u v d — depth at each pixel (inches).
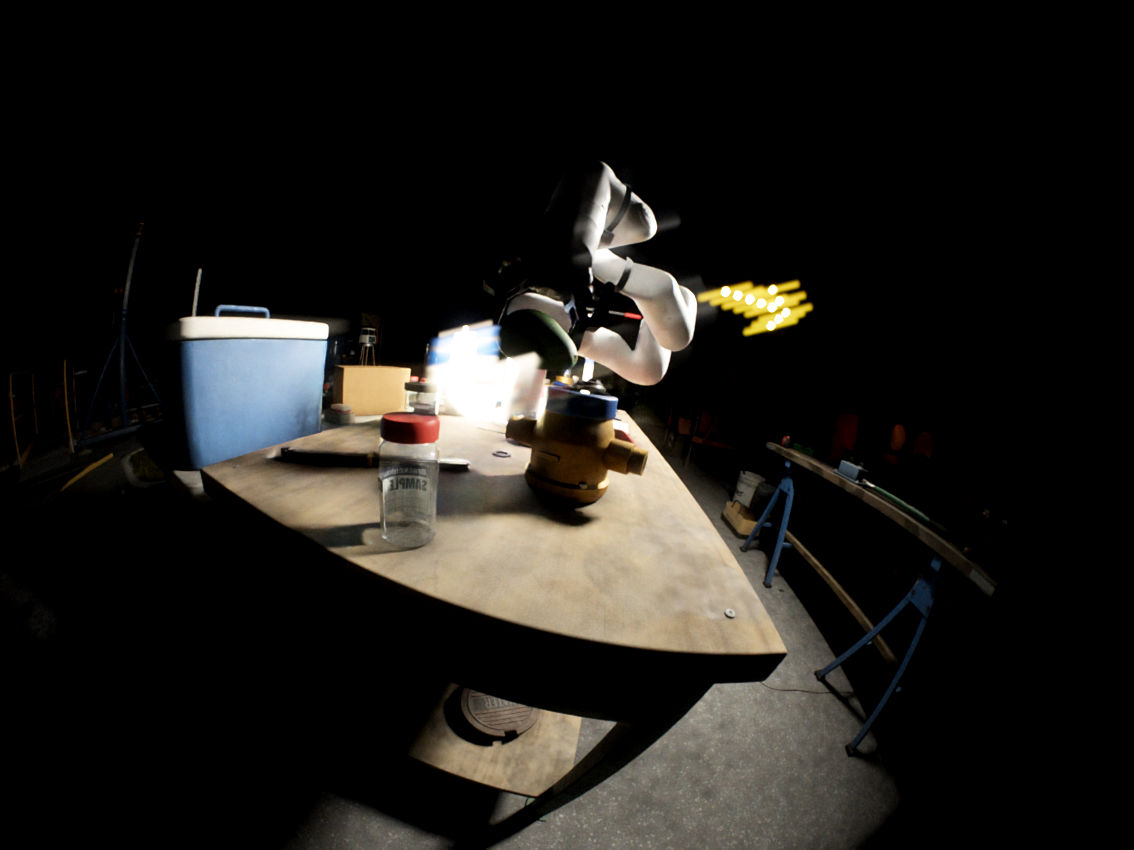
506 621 6.81
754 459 145.00
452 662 9.79
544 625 6.74
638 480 18.41
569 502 13.92
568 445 13.23
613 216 12.46
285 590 12.51
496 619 6.86
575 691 8.61
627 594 8.03
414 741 16.71
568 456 13.36
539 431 14.28
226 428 16.43
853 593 27.07
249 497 9.71
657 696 7.81
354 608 10.66
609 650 6.19
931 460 68.57
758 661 5.14
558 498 13.91
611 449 13.44
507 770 15.19
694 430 140.79
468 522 11.31
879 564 34.25
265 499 9.92
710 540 11.37
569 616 7.10
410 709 19.79
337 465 14.62
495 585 8.06
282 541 8.92
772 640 5.47
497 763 15.80
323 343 23.91
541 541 10.62
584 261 11.65
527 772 15.08
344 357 203.75
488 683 9.62
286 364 20.65
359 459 15.33
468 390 31.15
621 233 13.32
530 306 23.54
